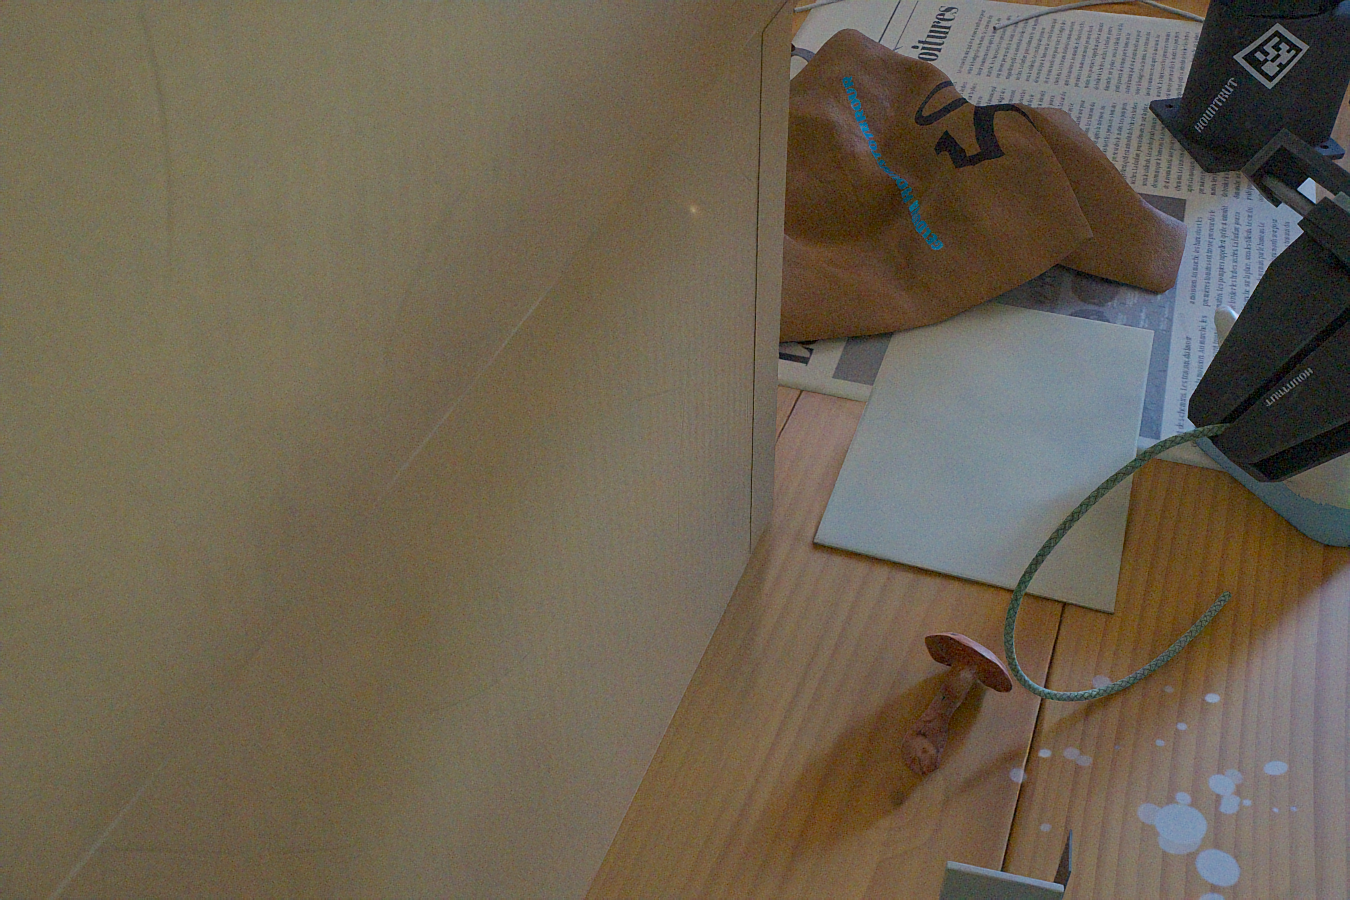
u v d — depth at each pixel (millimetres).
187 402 172
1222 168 810
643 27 292
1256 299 463
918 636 547
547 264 290
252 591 211
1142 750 503
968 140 729
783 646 545
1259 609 554
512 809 370
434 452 273
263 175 169
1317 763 498
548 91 252
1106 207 736
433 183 218
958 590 565
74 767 180
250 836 242
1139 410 647
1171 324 701
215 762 225
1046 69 922
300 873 263
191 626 196
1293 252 459
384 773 288
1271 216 775
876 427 643
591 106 278
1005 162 728
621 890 465
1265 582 565
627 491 398
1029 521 593
